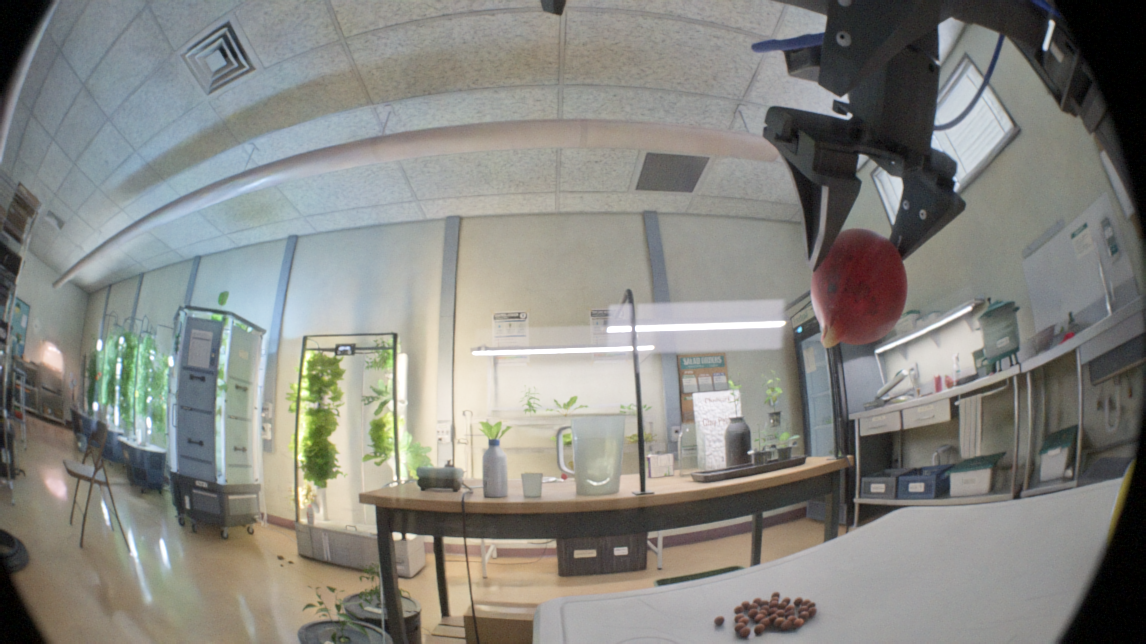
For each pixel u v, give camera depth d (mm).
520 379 3292
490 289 3498
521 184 3247
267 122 2059
